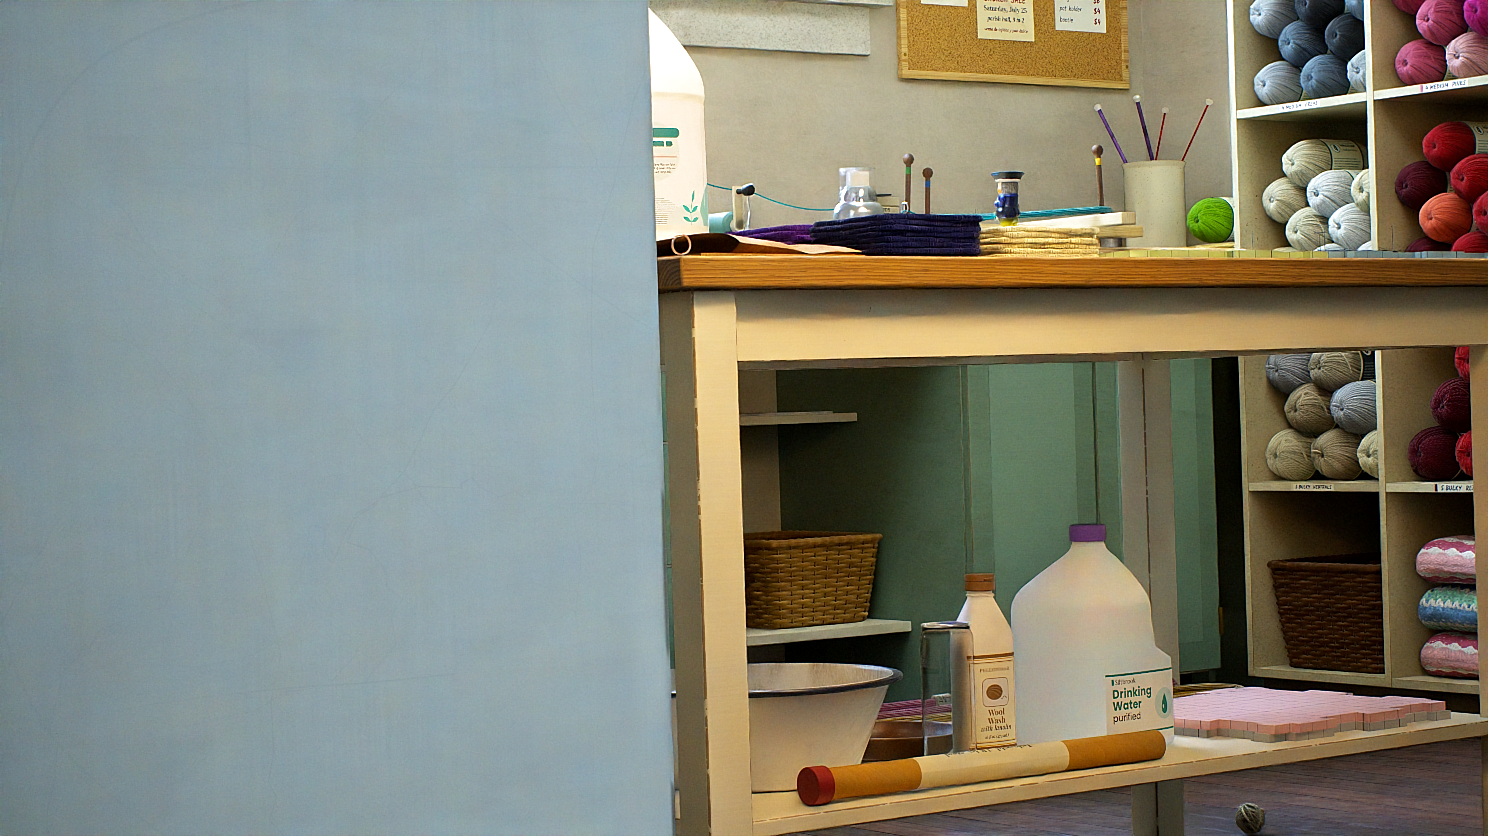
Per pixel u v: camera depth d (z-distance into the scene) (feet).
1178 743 10.706
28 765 1.180
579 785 1.335
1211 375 17.620
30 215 1.184
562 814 1.329
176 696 1.219
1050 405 16.850
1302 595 17.305
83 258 1.197
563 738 1.330
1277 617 17.677
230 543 1.234
